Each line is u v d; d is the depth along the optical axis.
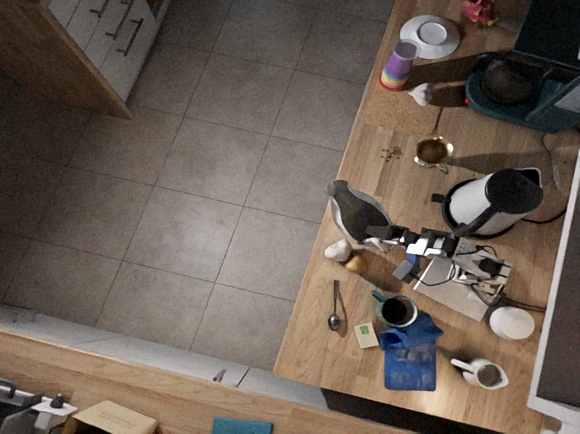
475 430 1.518
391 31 1.413
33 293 2.121
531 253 1.254
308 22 2.453
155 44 2.421
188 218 2.204
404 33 1.406
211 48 2.416
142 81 2.371
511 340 1.201
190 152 2.282
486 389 1.173
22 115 2.326
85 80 1.944
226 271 2.146
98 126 2.313
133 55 2.124
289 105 2.341
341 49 2.416
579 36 1.043
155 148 2.286
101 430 1.149
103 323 2.090
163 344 2.069
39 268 2.148
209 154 2.279
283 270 2.147
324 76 2.379
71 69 1.864
